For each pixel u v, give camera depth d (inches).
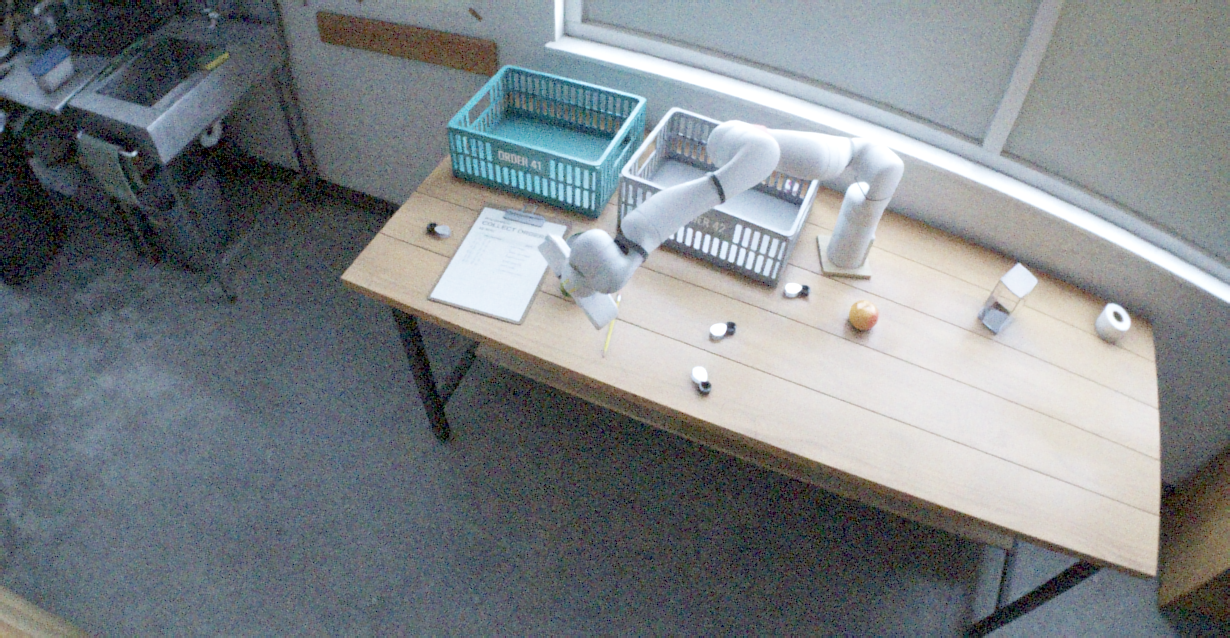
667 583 78.32
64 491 78.15
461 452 87.39
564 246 52.64
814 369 58.83
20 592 67.63
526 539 80.95
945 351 60.44
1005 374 59.10
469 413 90.79
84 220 110.53
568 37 74.16
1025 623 73.98
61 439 83.02
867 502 77.35
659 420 82.82
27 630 44.30
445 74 83.20
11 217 91.67
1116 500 51.10
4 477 77.68
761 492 85.60
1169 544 76.94
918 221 70.48
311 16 83.45
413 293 62.08
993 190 63.06
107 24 89.51
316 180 109.18
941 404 57.03
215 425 87.15
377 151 99.86
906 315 62.75
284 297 100.88
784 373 58.50
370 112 93.88
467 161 72.56
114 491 79.39
